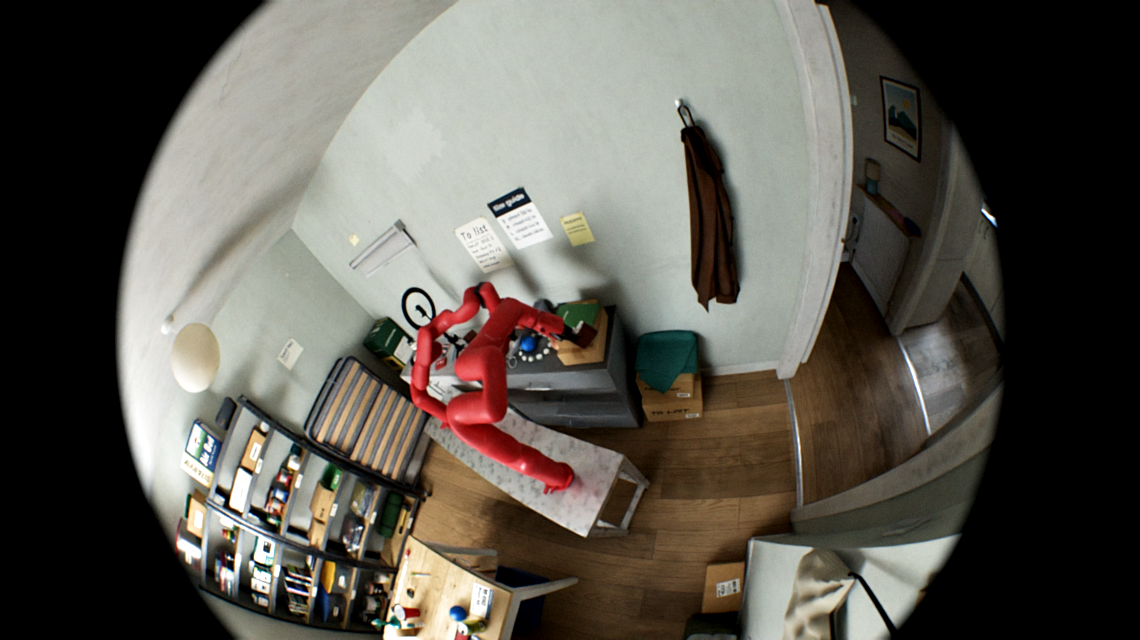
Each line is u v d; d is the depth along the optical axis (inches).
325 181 40.58
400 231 48.10
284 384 51.67
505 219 44.85
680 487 53.26
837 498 19.67
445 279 60.63
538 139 32.52
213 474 19.75
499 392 25.82
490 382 25.33
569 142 32.19
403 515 71.25
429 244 52.62
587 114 28.38
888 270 36.35
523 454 32.18
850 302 53.64
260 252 41.69
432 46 20.57
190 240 9.39
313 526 42.53
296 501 45.08
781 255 36.02
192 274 13.17
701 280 39.27
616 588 42.87
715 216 30.12
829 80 10.40
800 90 14.92
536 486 40.96
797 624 6.36
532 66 23.66
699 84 21.10
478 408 24.77
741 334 53.26
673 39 17.18
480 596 28.64
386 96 26.67
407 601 29.83
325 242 57.22
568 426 69.85
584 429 74.72
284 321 53.49
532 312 38.88
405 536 67.23
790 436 46.58
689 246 40.97
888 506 8.90
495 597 28.09
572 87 25.57
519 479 43.02
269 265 48.01
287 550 34.44
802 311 38.73
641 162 32.31
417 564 35.49
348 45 11.38
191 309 16.53
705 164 26.44
